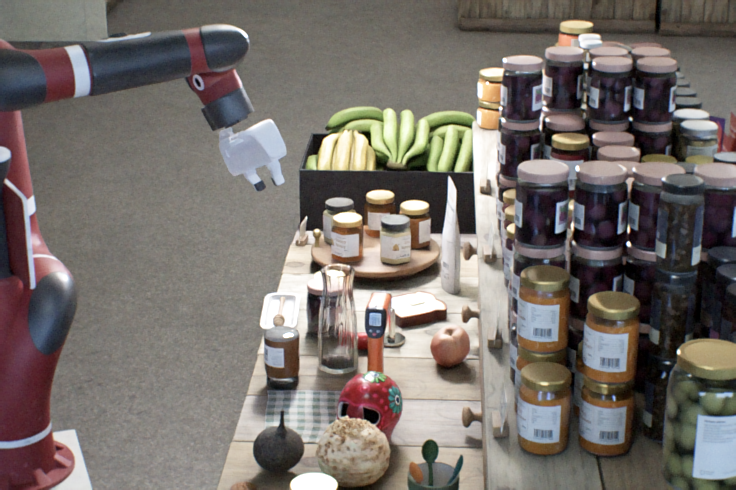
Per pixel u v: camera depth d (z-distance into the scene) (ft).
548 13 27.976
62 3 23.854
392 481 7.801
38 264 8.258
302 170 11.343
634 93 8.399
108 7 29.903
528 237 6.448
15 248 7.797
